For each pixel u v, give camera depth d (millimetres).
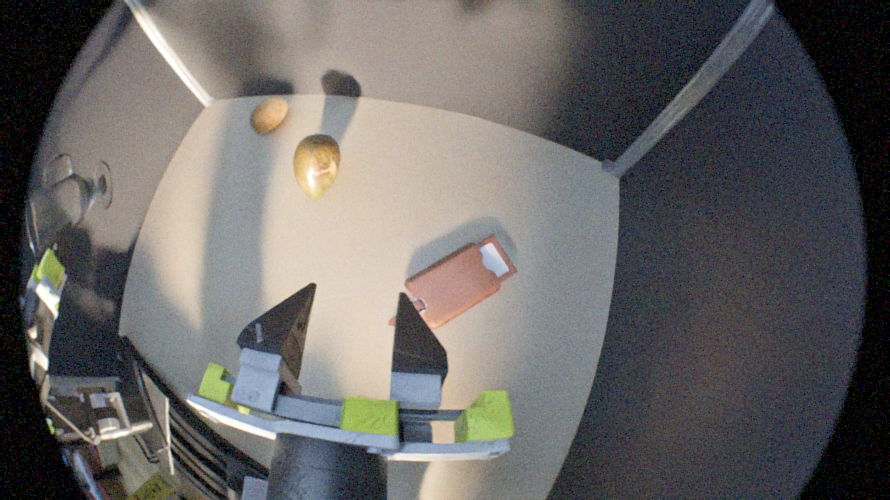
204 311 331
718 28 76
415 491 286
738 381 99
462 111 406
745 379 93
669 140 249
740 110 109
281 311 126
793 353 52
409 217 370
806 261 51
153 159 341
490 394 112
